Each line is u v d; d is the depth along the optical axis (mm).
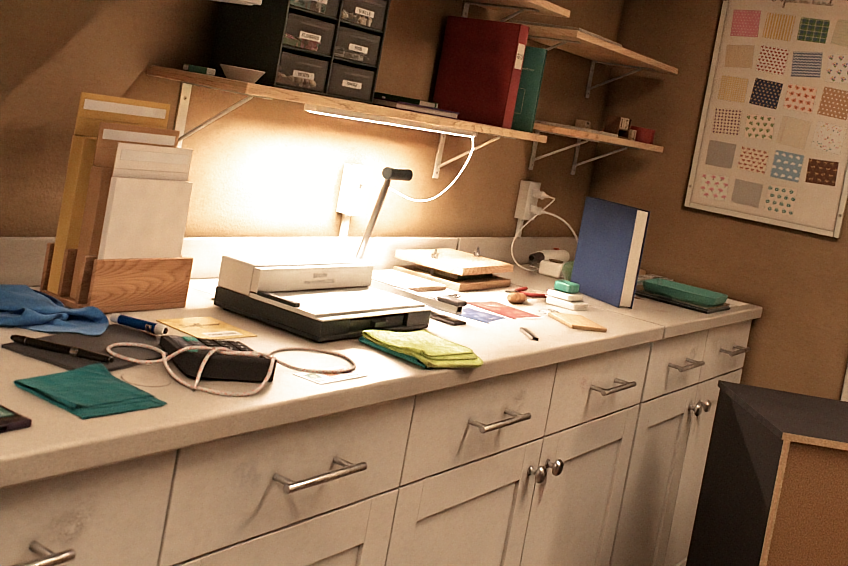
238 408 1281
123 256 1652
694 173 3307
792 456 2130
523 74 2619
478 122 2548
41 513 1084
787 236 3152
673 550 2912
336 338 1715
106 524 1161
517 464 1998
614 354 2308
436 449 1734
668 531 2845
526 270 3012
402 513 1679
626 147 3289
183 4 1927
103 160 1657
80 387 1237
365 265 1999
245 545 1367
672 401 2688
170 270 1725
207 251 2033
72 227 1651
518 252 3095
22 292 1552
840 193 3069
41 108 1716
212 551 1324
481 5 2691
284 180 2240
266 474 1378
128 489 1179
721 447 2436
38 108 1712
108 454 1113
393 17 2460
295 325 1705
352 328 1759
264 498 1383
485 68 2547
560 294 2478
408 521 1699
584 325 2236
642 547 2713
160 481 1219
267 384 1405
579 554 2360
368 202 2503
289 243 2231
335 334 1711
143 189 1663
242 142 2116
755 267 3198
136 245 1670
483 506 1928
